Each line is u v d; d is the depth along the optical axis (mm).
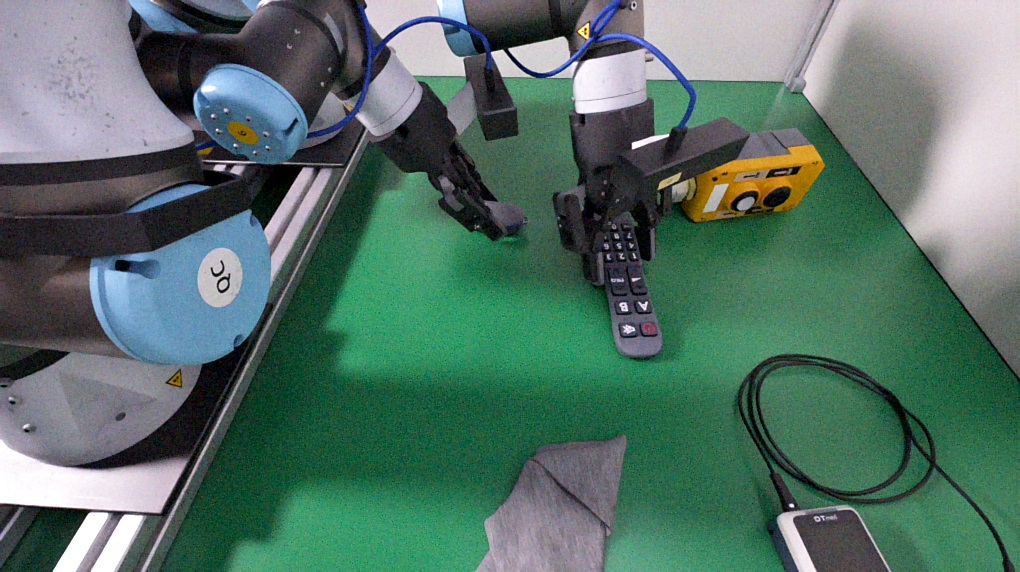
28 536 329
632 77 367
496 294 474
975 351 423
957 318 448
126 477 310
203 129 318
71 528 332
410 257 511
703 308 460
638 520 332
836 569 285
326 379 411
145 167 189
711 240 525
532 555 307
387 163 633
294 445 371
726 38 734
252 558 318
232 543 324
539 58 775
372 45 351
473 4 351
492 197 543
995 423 377
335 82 363
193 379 354
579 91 384
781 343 431
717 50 748
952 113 479
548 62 779
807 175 509
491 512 336
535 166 625
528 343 434
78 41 171
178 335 202
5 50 159
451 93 766
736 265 498
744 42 737
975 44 456
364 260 509
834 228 536
